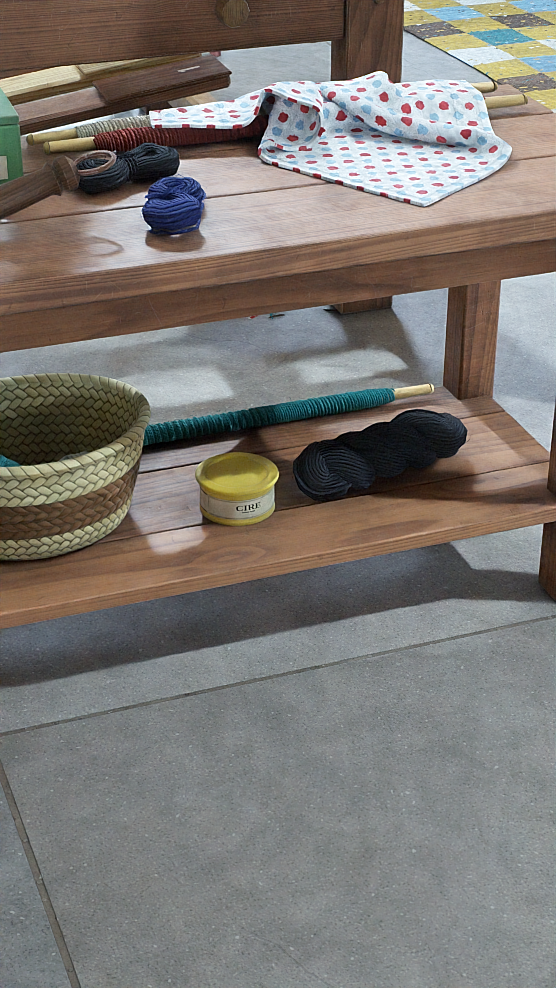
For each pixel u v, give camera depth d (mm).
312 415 2070
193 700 1801
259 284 1637
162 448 2012
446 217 1643
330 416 2085
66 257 1552
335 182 1726
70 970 1469
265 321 2646
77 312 1584
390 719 1773
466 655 1873
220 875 1569
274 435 2041
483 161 1774
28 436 1912
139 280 1543
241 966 1471
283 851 1598
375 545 1832
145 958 1479
